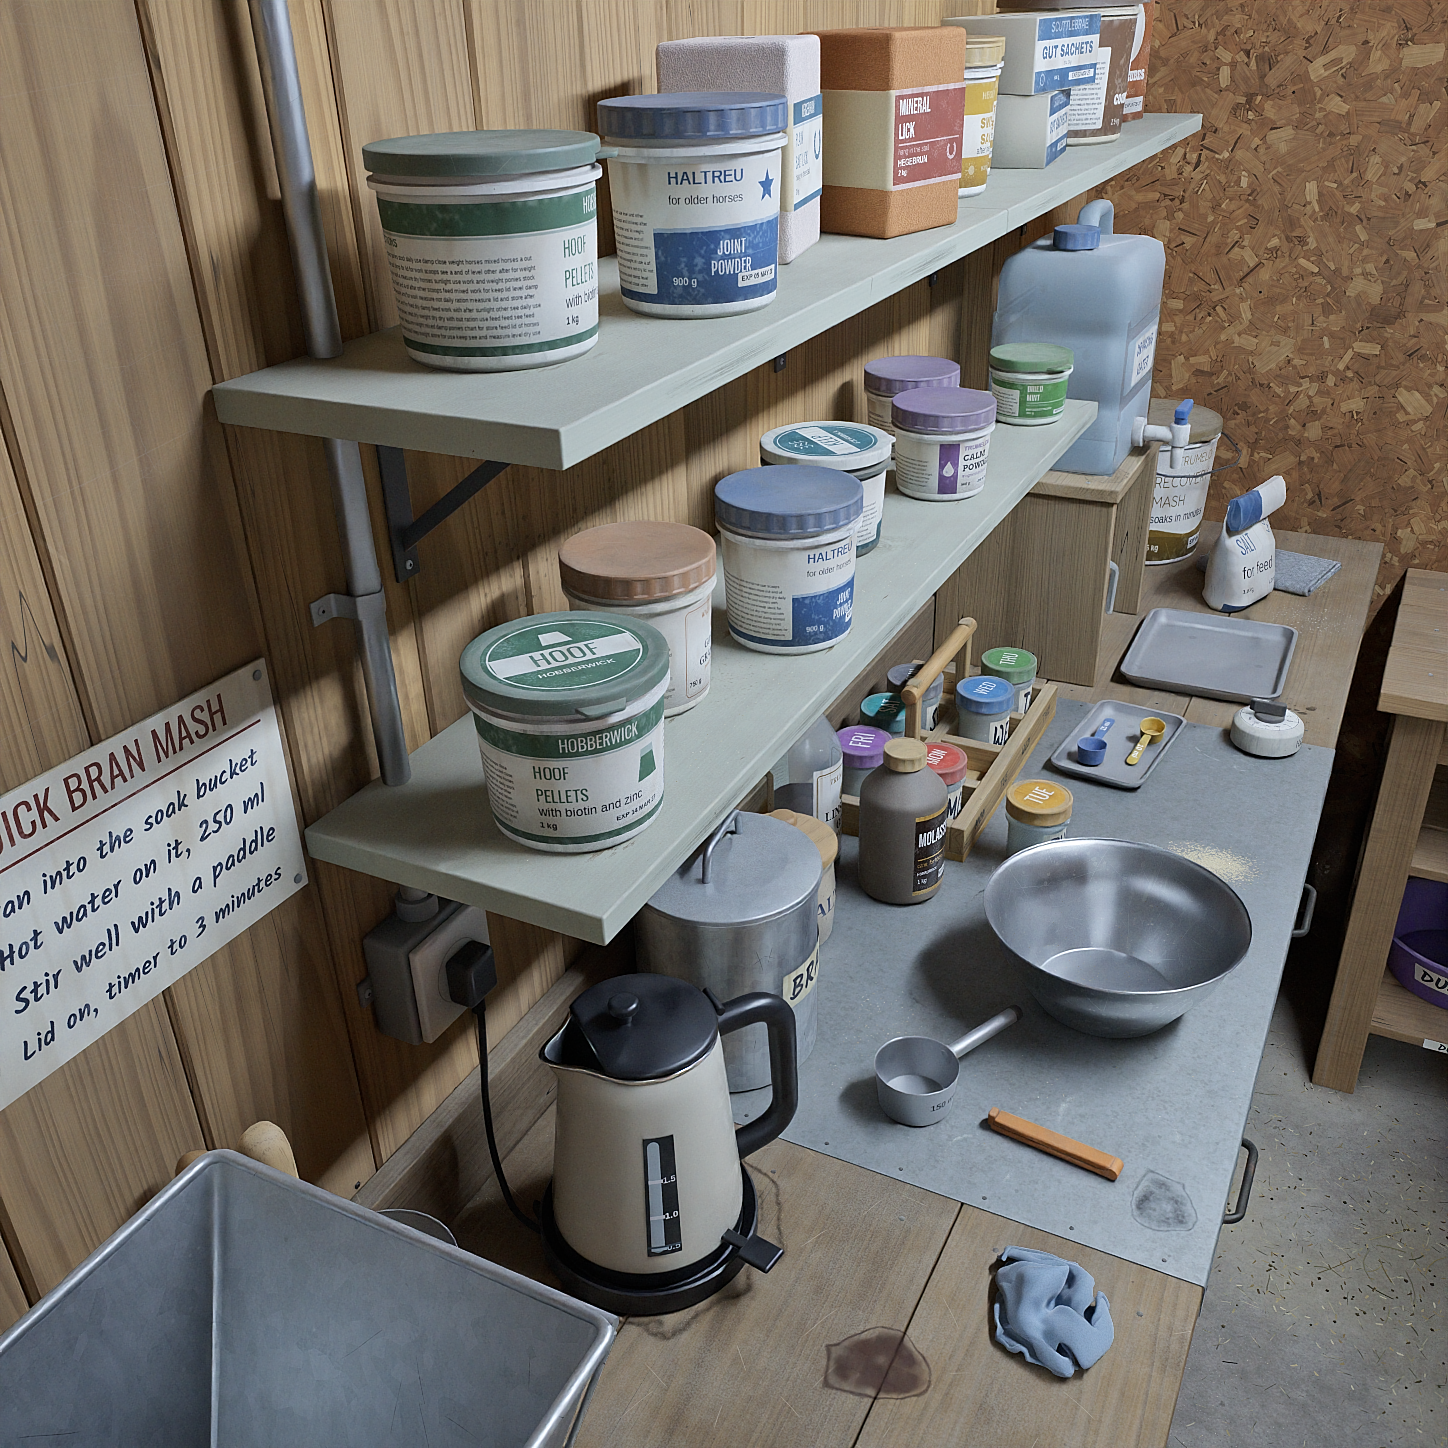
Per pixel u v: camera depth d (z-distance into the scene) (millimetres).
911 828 1479
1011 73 1489
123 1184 847
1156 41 2321
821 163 1108
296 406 758
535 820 875
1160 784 1745
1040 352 1691
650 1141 1017
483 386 762
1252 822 1662
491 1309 539
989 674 1833
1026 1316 1034
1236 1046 1319
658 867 882
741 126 838
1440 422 2378
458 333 775
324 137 827
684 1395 1012
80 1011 783
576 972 1290
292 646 888
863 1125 1242
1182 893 1415
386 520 945
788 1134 1235
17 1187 775
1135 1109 1250
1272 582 2219
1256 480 2561
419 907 1016
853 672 1141
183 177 744
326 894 969
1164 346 2531
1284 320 2419
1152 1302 1071
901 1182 1184
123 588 760
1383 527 2495
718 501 1105
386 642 924
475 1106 1154
